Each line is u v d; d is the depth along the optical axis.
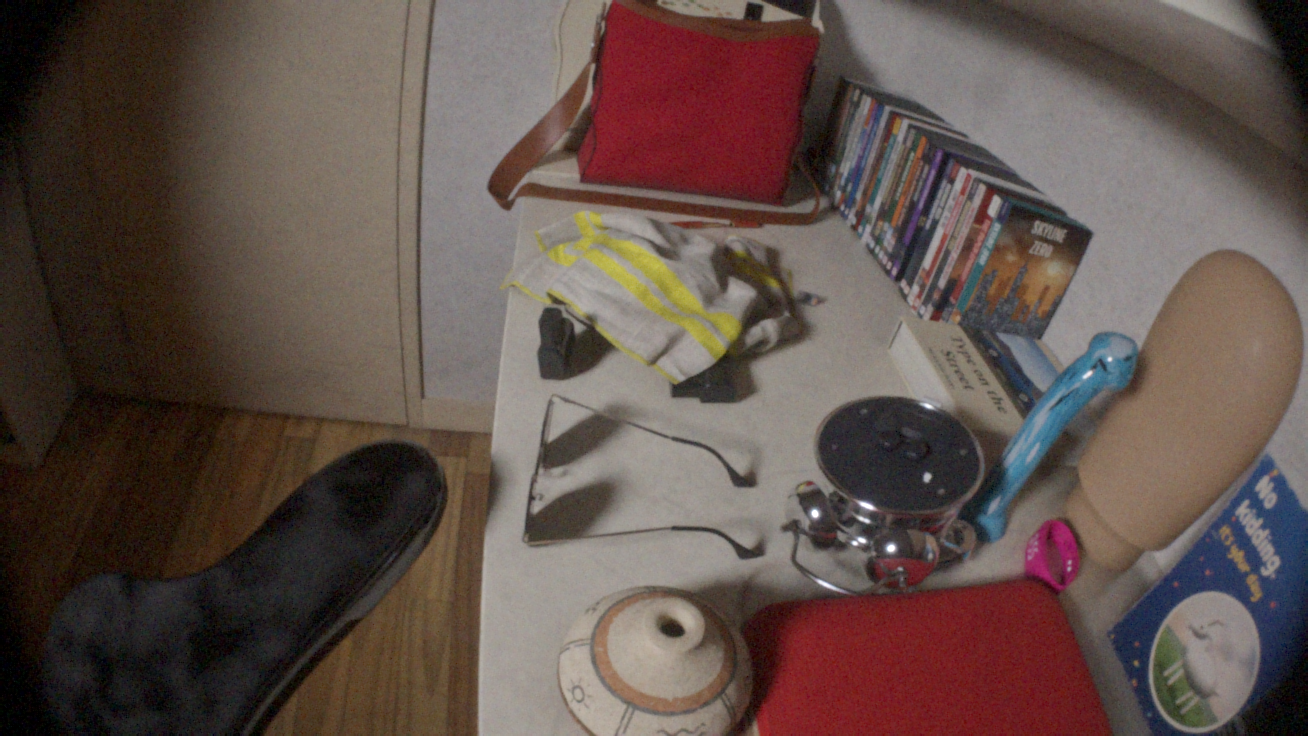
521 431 0.460
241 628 0.262
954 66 0.841
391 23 0.862
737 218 0.826
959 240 0.635
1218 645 0.273
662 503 0.433
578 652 0.285
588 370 0.528
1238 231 0.380
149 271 1.048
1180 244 0.460
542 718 0.298
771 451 0.494
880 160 0.817
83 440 1.094
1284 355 0.279
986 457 0.527
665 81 0.731
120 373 1.192
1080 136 0.595
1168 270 0.479
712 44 0.732
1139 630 0.354
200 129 0.892
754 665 0.315
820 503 0.384
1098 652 0.374
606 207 0.780
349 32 0.855
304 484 0.348
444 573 1.152
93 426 1.137
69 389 1.137
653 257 0.539
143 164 0.897
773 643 0.326
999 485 0.438
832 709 0.297
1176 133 0.445
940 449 0.399
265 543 0.307
